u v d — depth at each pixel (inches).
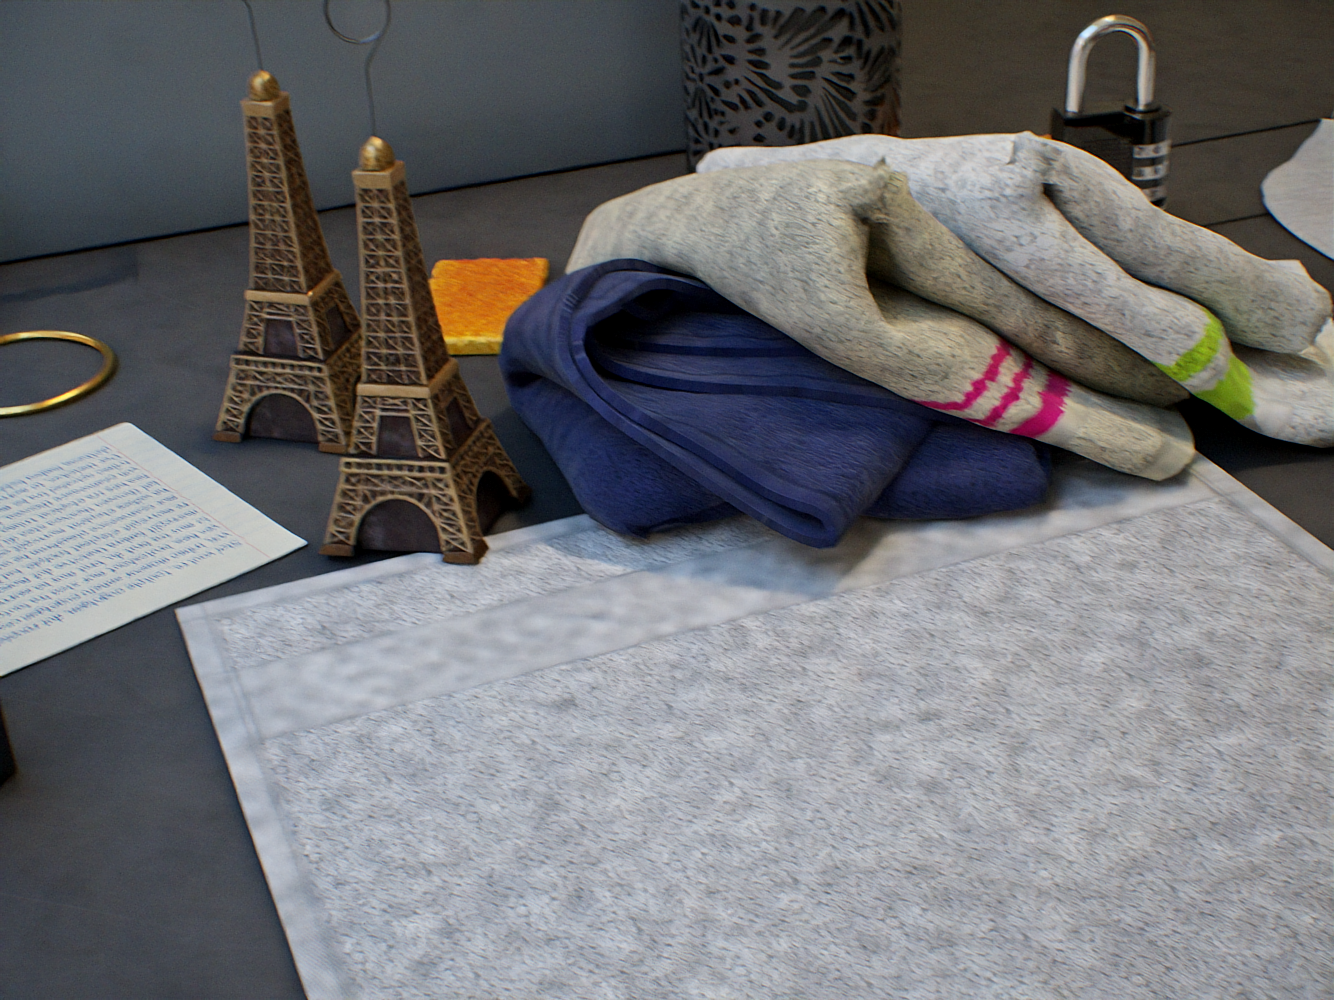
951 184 25.84
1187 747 21.31
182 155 35.06
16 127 33.92
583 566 25.07
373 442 25.31
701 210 26.85
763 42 32.60
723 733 21.92
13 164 34.19
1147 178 32.61
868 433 25.18
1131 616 23.51
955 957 18.73
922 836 20.26
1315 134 35.98
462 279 32.73
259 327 28.27
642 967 18.81
